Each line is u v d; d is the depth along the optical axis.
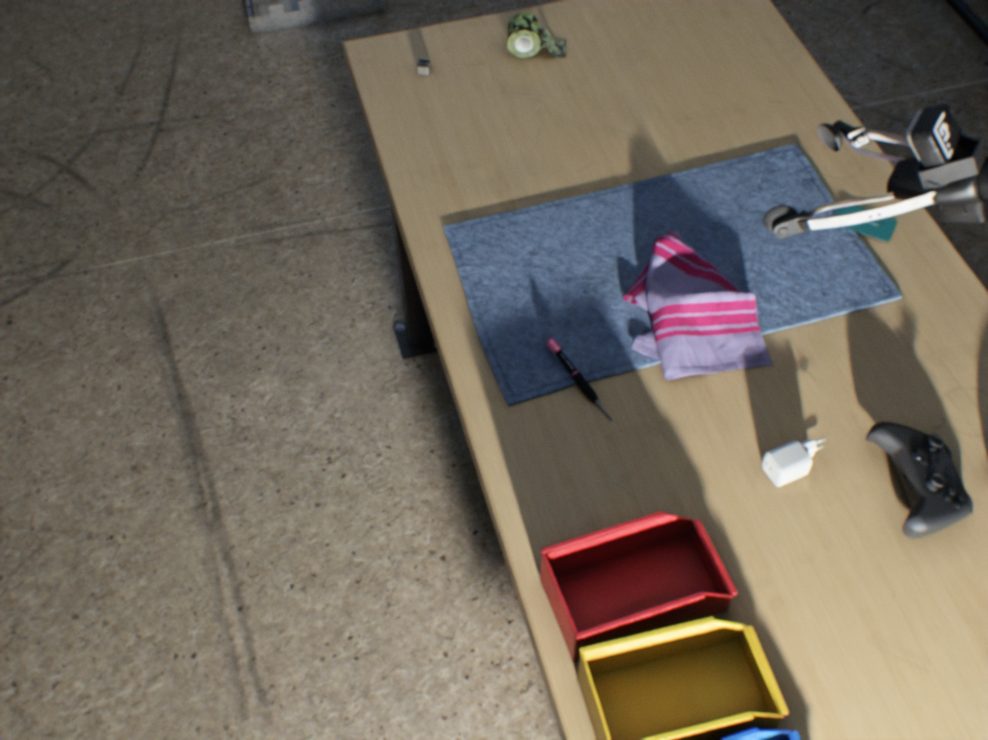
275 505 2.192
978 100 2.905
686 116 1.746
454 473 2.230
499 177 1.669
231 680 1.972
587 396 1.407
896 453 1.316
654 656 1.185
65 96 2.990
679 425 1.384
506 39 1.878
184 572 2.105
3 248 2.643
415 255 1.573
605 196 1.633
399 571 2.098
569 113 1.756
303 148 2.843
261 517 2.176
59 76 3.043
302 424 2.311
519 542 1.287
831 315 1.485
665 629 1.139
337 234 2.651
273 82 3.011
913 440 1.317
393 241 2.633
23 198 2.748
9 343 2.461
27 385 2.388
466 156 1.699
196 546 2.139
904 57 3.021
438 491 2.205
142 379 2.392
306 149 2.841
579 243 1.575
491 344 1.465
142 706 1.946
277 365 2.409
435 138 1.726
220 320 2.491
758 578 1.254
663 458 1.355
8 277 2.585
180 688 1.965
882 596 1.238
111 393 2.371
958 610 1.226
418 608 2.050
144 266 2.598
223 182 2.770
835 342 1.461
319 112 2.930
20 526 2.174
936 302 1.500
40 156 2.843
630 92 1.785
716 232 1.583
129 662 1.997
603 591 1.243
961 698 1.165
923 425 1.378
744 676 1.180
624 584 1.248
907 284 1.521
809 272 1.533
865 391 1.411
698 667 1.187
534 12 1.923
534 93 1.789
